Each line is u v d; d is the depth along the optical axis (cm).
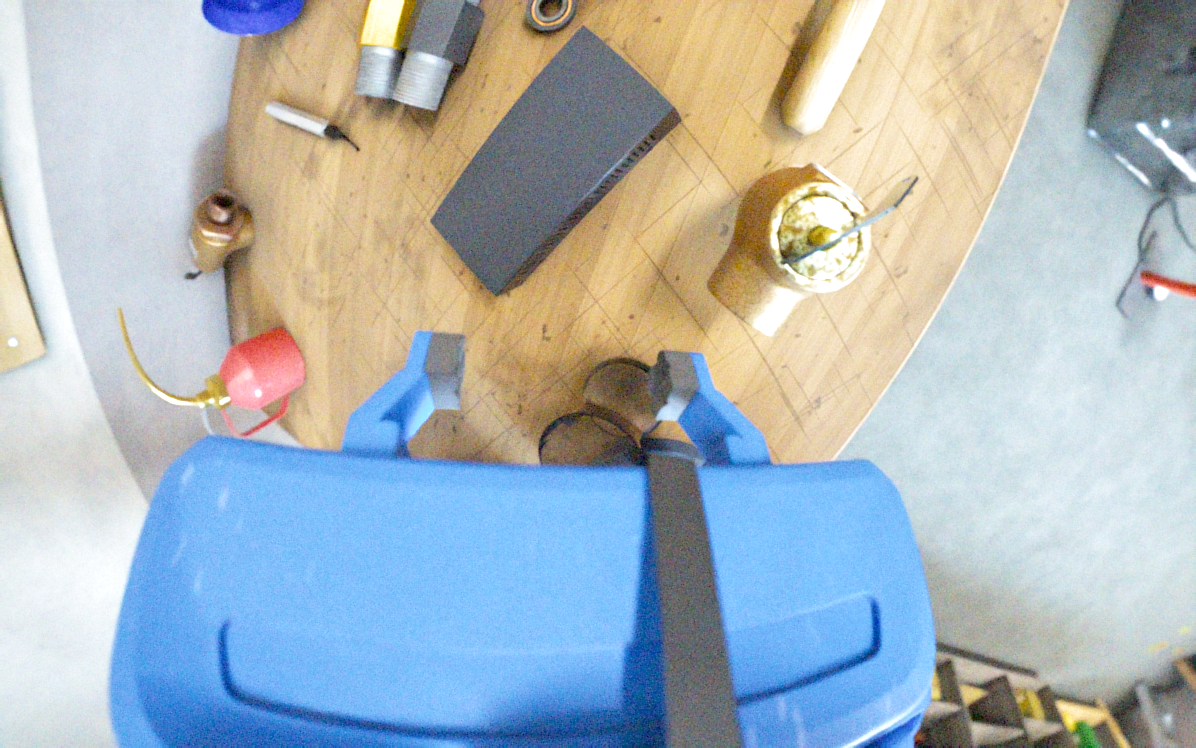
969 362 88.6
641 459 9.8
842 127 17.8
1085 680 101.2
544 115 19.6
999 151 14.5
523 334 29.6
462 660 5.9
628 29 19.2
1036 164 61.2
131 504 34.9
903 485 109.2
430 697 5.3
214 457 6.6
